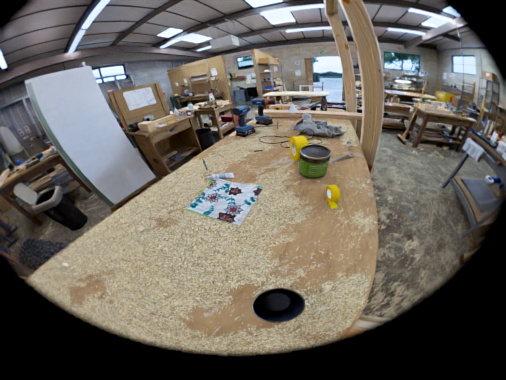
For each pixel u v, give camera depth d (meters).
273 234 0.346
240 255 0.295
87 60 3.020
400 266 0.442
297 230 0.346
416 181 1.138
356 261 0.213
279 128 1.094
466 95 1.675
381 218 0.909
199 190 0.562
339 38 0.903
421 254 0.434
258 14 2.793
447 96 2.428
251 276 0.234
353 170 0.539
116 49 3.069
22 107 1.865
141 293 0.175
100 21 1.633
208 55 6.299
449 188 0.832
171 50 4.630
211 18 2.882
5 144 1.420
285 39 5.011
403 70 3.674
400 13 1.389
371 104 0.570
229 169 0.681
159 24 2.737
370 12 1.856
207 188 0.566
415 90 3.422
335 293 0.149
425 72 3.141
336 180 0.507
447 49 1.685
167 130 1.800
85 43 2.311
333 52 4.638
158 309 0.136
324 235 0.312
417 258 0.424
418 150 1.640
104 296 0.133
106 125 1.455
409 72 3.519
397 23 1.906
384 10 1.545
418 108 1.571
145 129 1.609
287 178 0.569
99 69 3.484
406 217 0.813
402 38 2.817
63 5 0.611
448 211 0.620
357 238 0.274
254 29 3.904
